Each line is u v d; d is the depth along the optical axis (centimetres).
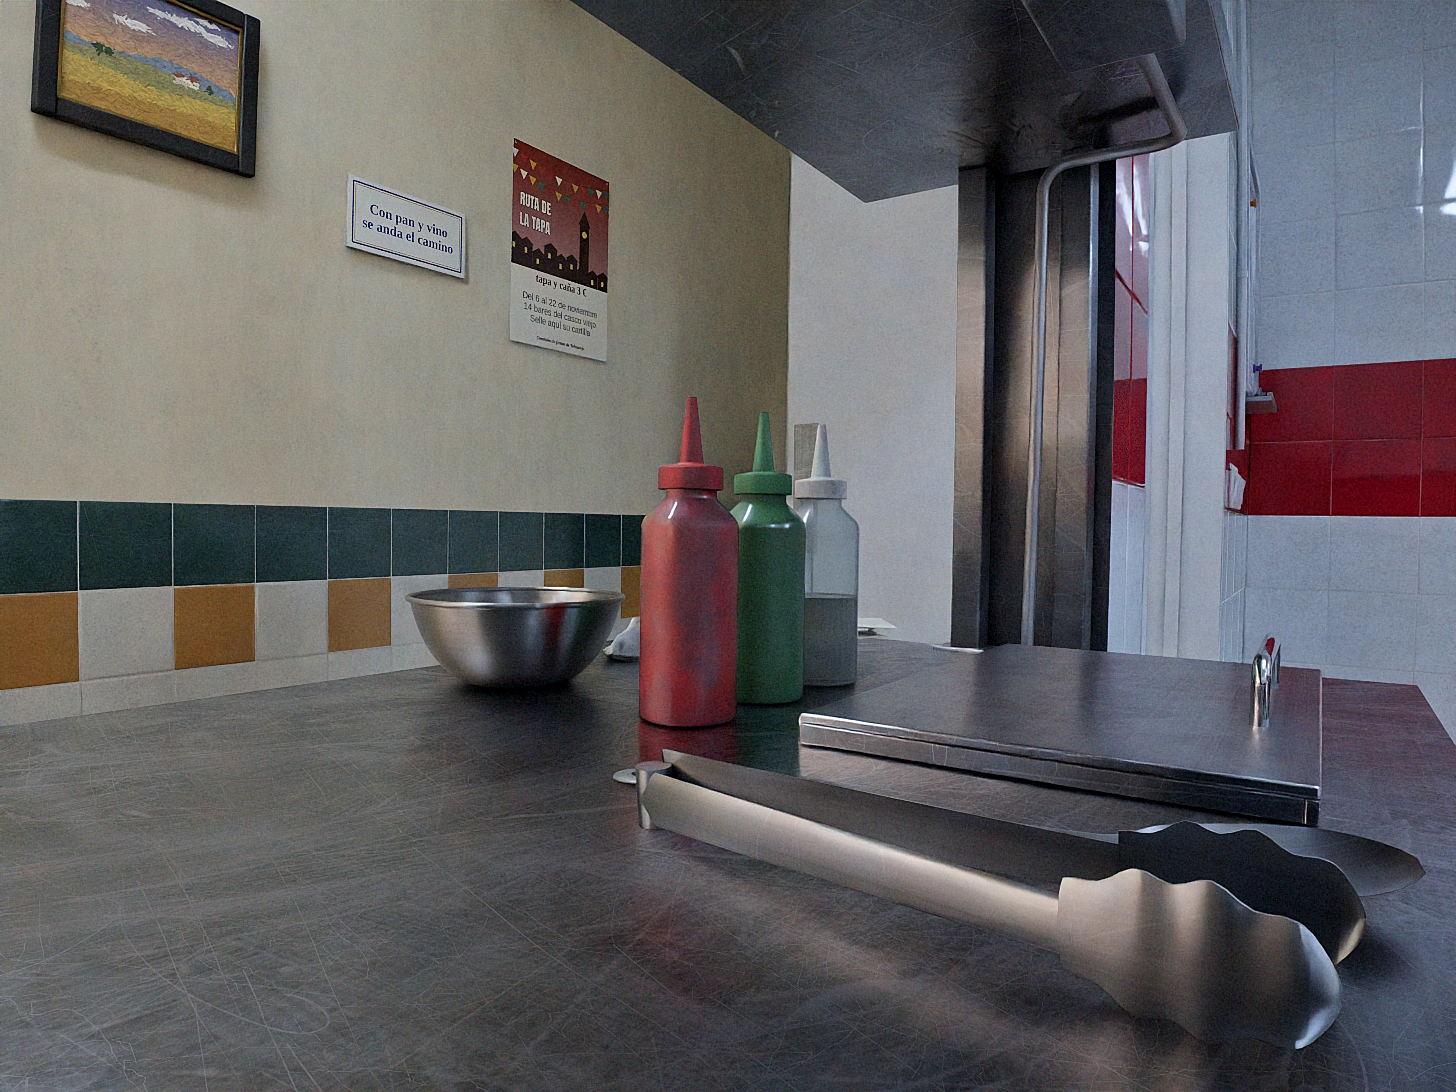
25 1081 17.9
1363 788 41.2
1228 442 186.9
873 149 82.3
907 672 74.7
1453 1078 18.7
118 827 33.7
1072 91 70.0
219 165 154.6
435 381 198.1
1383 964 24.0
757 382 308.1
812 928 26.6
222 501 159.9
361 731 50.6
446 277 199.5
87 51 136.6
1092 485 82.0
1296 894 23.4
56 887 27.9
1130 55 50.7
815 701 61.8
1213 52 63.1
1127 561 92.7
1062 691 56.7
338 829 34.4
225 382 159.6
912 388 218.4
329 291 176.0
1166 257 184.6
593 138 237.2
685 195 271.3
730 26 61.9
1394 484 220.6
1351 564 226.4
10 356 131.7
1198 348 181.6
